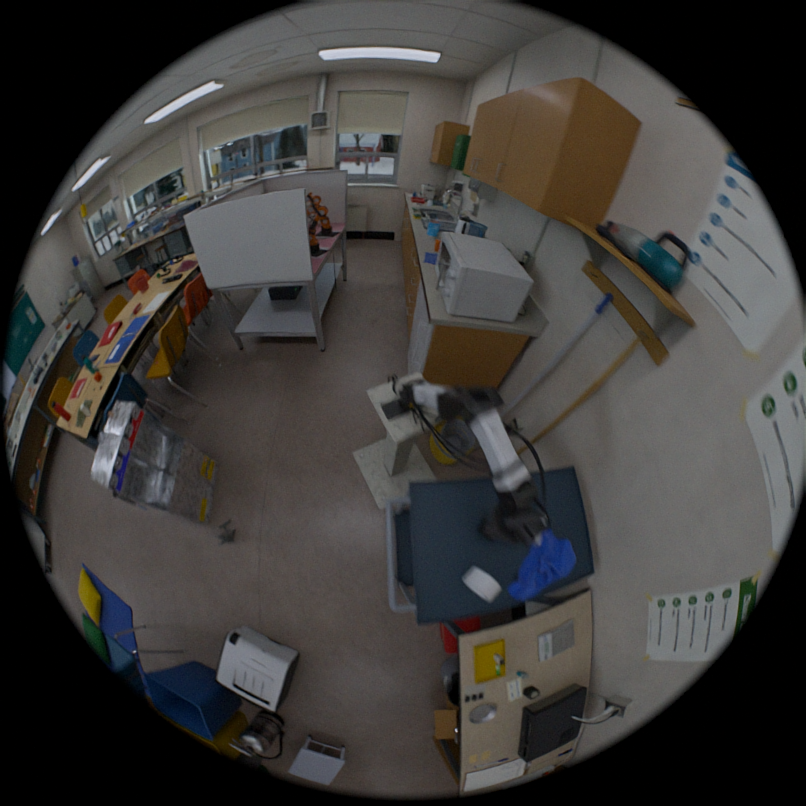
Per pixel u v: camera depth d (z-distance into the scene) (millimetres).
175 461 958
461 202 2102
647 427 541
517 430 1359
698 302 316
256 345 2038
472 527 684
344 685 692
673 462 419
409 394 782
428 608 527
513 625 536
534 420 1236
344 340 2182
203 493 1145
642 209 413
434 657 877
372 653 868
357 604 1054
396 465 1368
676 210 280
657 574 345
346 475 1511
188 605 741
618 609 425
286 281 1469
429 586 568
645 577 385
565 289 945
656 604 286
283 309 2014
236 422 1587
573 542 657
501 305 1055
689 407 381
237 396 1712
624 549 522
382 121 2003
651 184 323
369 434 1698
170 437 1015
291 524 1272
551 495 762
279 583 1041
